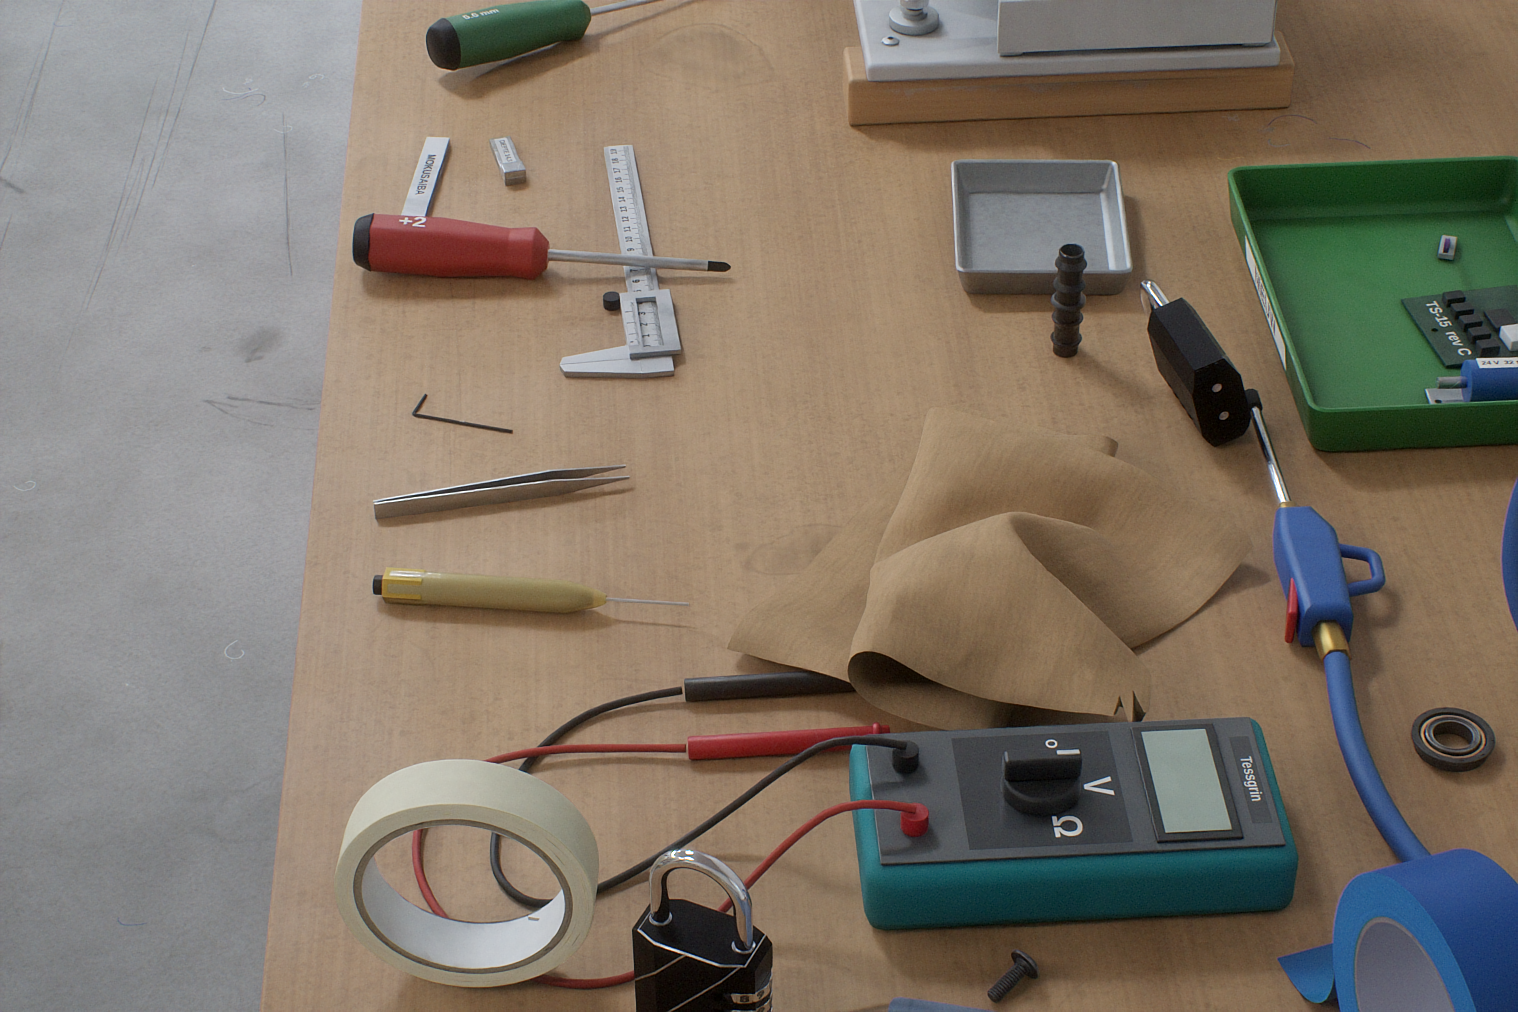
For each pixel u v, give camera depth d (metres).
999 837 1.132
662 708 1.246
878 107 1.620
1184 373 1.366
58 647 2.663
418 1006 1.113
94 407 2.959
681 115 1.640
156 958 2.356
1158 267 1.512
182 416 2.945
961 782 1.156
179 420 2.939
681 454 1.389
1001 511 1.323
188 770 2.531
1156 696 1.248
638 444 1.395
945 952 1.132
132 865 2.440
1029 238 1.529
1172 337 1.376
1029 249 1.521
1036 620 1.215
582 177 1.588
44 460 2.889
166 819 2.483
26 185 3.299
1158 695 1.249
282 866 1.173
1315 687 1.252
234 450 2.898
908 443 1.393
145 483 2.857
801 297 1.493
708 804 1.199
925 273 1.510
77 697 2.608
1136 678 1.205
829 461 1.383
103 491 2.848
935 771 1.162
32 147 3.365
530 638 1.283
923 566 1.233
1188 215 1.551
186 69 3.505
